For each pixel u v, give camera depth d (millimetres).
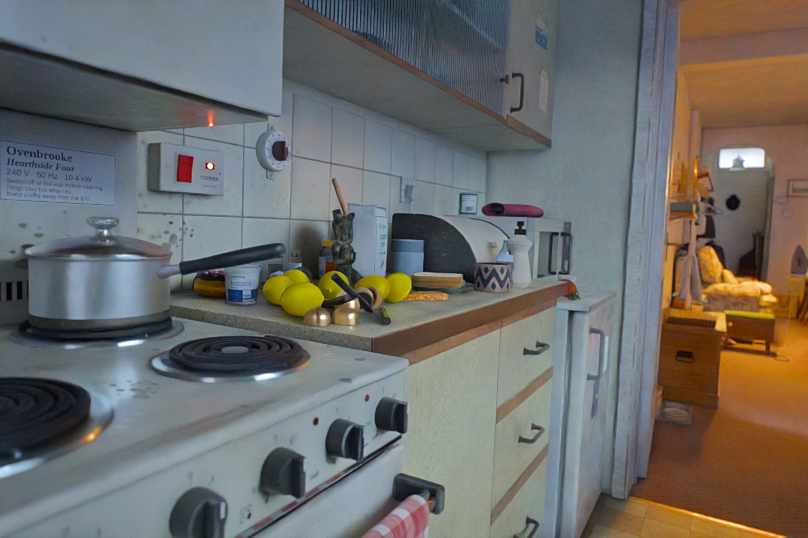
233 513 442
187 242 1084
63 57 509
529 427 1513
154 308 733
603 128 2181
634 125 2124
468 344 1090
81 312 673
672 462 2565
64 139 821
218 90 662
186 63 621
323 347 714
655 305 2324
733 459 2628
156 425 425
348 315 804
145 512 371
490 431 1237
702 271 5754
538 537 1683
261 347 634
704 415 3263
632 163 2132
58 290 670
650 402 2348
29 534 307
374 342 727
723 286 5677
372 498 618
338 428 542
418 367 908
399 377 665
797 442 2885
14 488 320
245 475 451
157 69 590
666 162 2284
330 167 1466
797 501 2229
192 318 903
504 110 1747
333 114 1459
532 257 1776
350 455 544
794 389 3917
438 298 1115
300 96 1342
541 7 2004
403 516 567
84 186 851
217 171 1089
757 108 6802
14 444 355
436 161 2001
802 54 4195
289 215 1337
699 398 3447
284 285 952
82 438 384
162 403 476
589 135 2209
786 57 4278
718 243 9302
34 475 337
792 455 2707
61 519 322
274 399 498
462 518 1124
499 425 1289
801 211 7562
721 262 6355
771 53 4286
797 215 7586
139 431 412
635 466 2315
